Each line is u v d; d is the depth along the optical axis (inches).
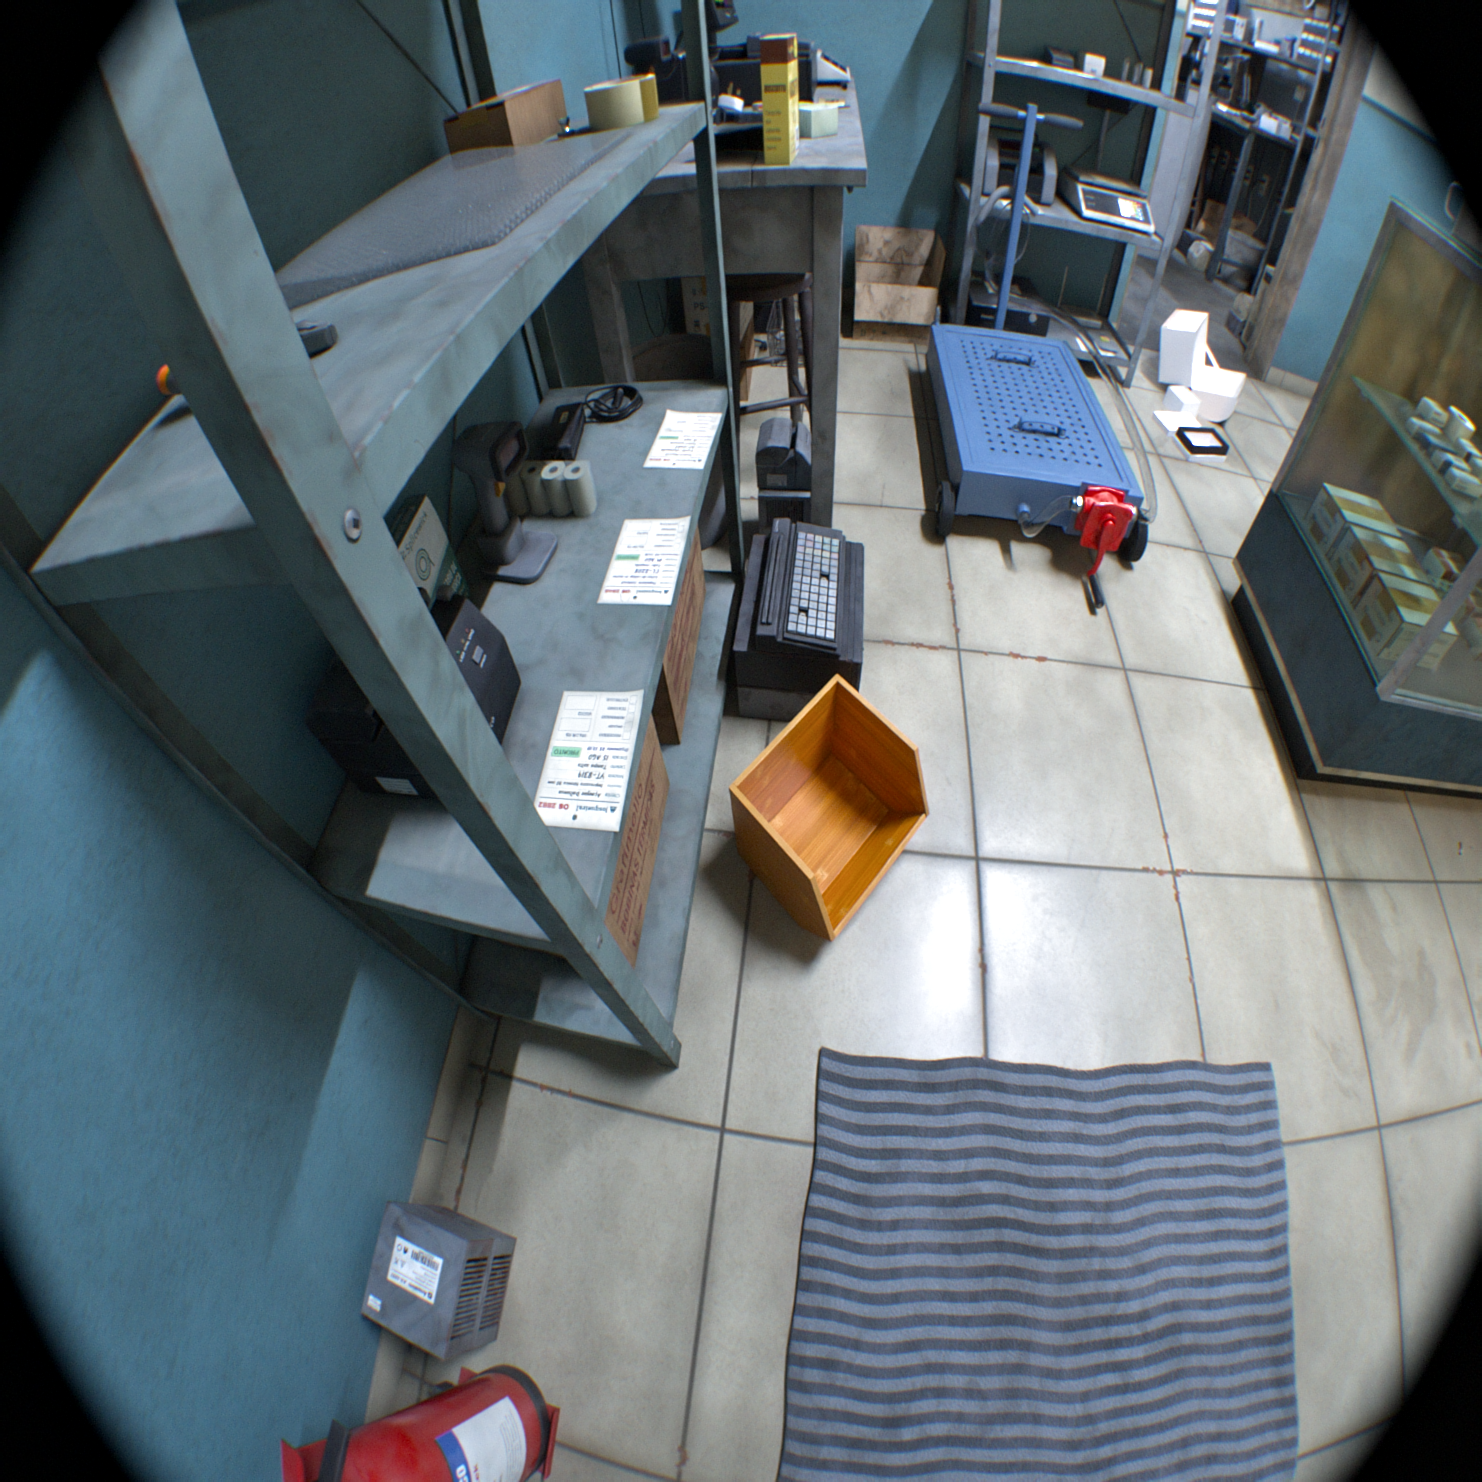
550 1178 32.91
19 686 10.11
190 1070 16.22
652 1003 28.97
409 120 22.87
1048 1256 28.03
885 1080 34.36
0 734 9.55
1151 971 35.72
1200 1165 28.74
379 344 10.82
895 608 54.61
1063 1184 29.92
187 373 5.48
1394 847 36.59
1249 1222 26.24
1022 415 58.77
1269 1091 29.73
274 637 20.60
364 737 20.71
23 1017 9.87
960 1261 28.71
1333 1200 25.34
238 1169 17.95
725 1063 36.05
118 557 8.53
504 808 13.85
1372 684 31.96
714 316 36.92
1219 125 113.67
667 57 37.29
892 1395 25.47
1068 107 62.00
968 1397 24.86
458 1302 26.44
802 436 52.01
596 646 27.52
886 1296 28.27
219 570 8.49
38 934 10.67
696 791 41.73
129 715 13.84
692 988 38.66
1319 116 70.42
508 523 30.06
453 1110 34.73
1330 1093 28.81
